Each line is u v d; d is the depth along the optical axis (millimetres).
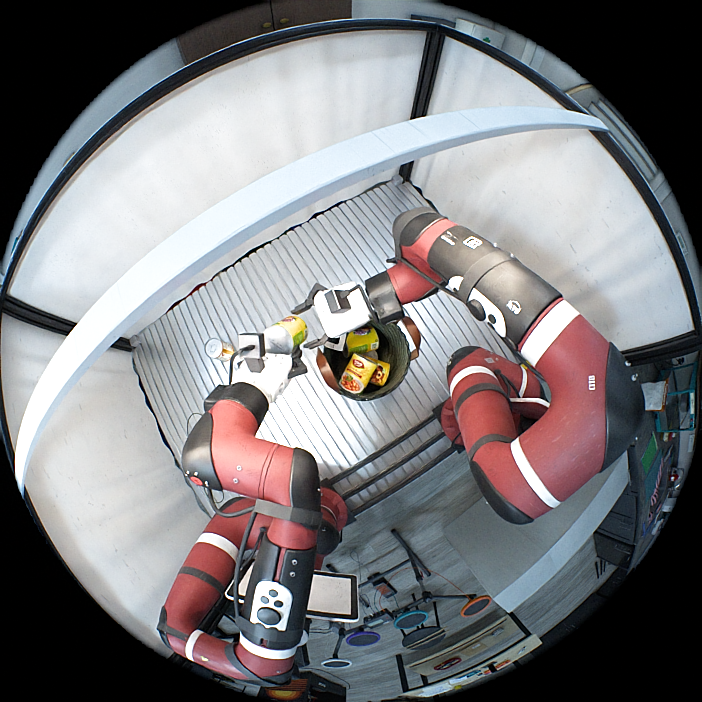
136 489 644
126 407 830
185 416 969
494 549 1198
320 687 1092
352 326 569
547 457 226
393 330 782
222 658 179
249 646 204
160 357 1011
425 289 527
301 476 316
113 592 259
